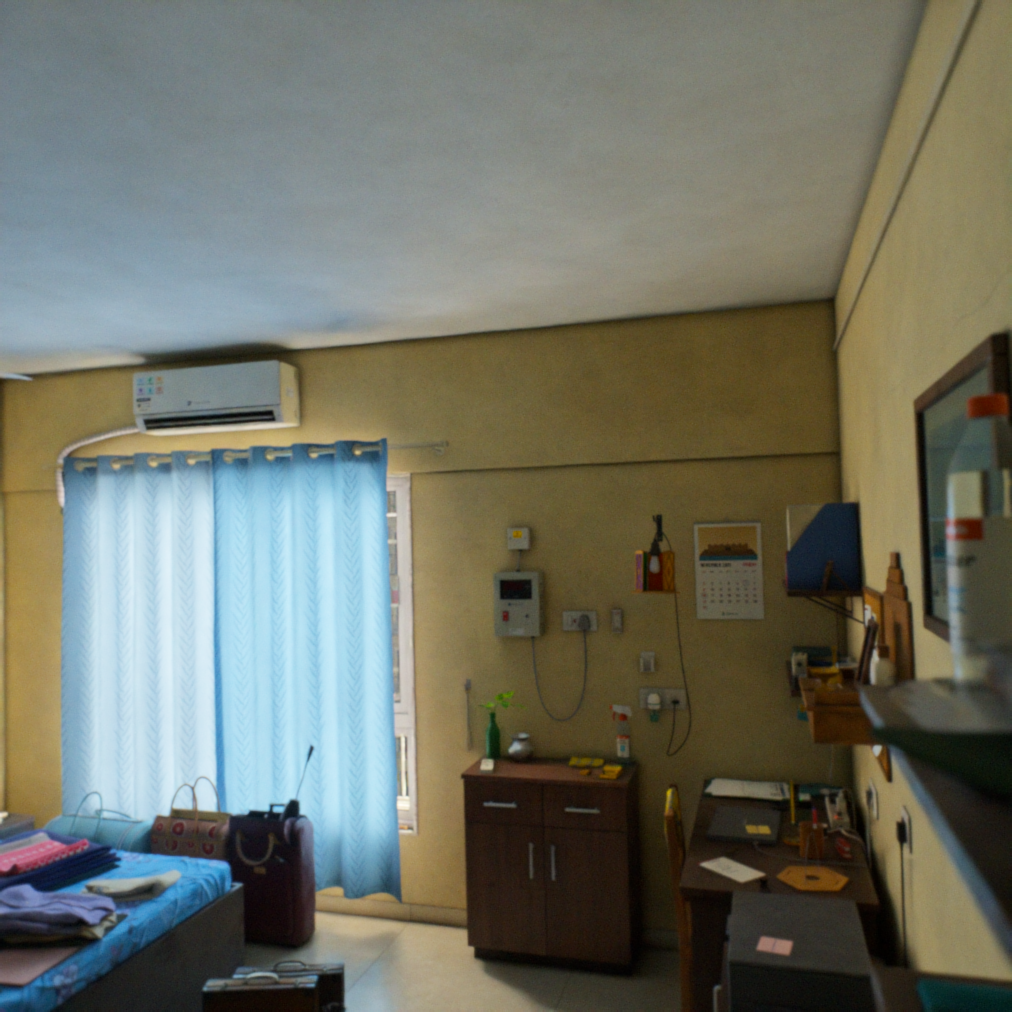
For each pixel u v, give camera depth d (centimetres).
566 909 365.1
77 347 425.3
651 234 284.2
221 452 440.5
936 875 184.6
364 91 188.6
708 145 219.4
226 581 439.0
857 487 308.5
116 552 460.1
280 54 173.4
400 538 433.2
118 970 295.0
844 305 330.0
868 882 265.5
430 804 419.8
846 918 234.7
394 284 333.0
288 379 433.2
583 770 374.5
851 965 209.5
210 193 241.6
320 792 423.7
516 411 410.8
